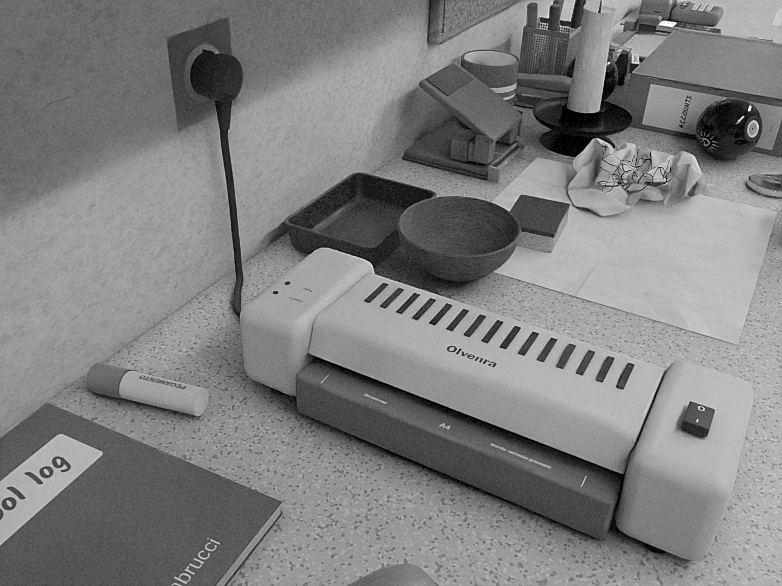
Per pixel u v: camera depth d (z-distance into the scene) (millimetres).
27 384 585
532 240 815
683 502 458
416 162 1001
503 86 1064
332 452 564
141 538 480
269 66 733
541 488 499
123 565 464
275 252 802
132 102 595
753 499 537
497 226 786
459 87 981
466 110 953
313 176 860
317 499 526
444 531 506
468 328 565
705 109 1026
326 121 851
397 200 879
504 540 502
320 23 786
